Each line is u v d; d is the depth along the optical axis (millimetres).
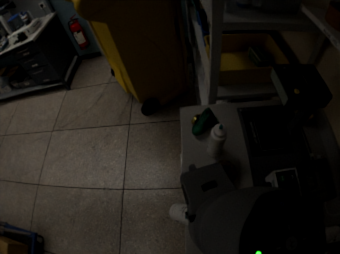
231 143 688
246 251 88
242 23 509
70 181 1678
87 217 1469
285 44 849
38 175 1764
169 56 1536
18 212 1555
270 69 733
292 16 506
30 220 1498
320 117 620
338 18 273
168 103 1984
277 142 646
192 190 239
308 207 97
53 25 2026
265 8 546
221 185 238
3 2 1671
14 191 1696
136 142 1796
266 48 902
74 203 1553
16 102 2534
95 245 1329
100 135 1908
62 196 1603
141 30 1215
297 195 107
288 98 419
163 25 1281
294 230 89
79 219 1466
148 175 1603
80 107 2177
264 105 751
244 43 912
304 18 495
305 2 575
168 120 1871
